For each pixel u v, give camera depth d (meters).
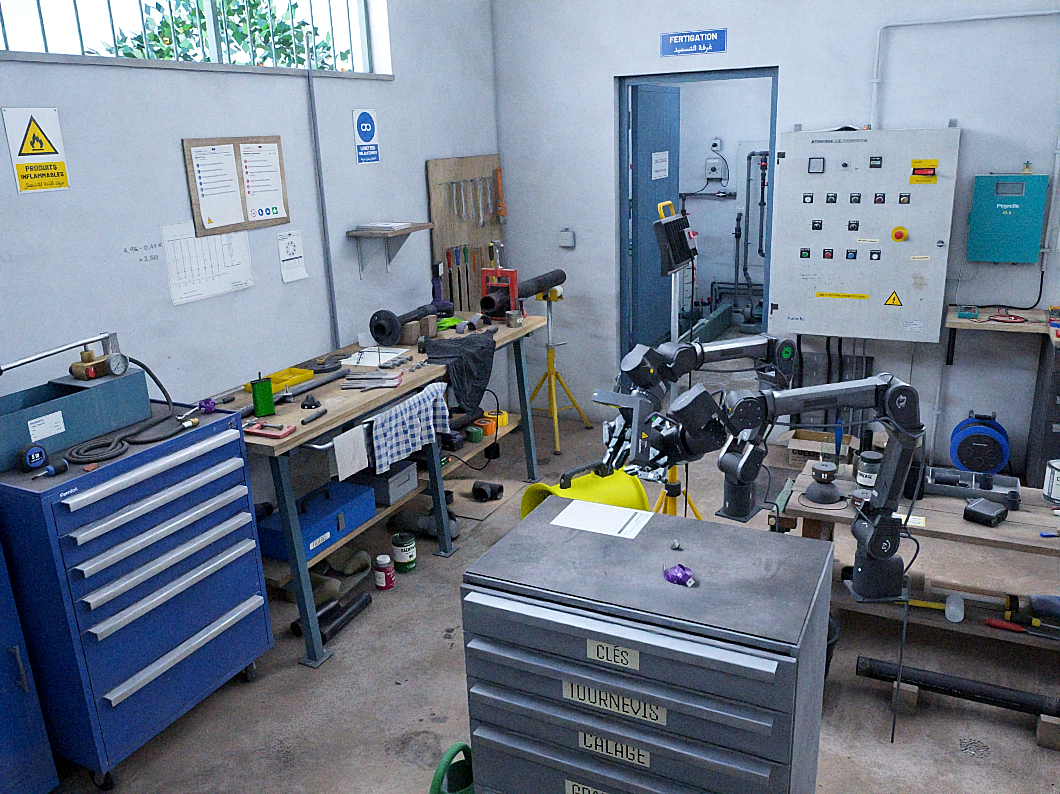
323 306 3.887
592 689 1.733
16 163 2.561
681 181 7.685
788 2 4.245
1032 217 3.940
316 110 3.718
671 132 5.478
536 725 1.828
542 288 4.715
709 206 7.635
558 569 1.821
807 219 4.241
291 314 3.704
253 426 2.821
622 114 4.857
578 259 5.139
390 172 4.238
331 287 3.887
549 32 4.833
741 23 4.370
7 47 2.627
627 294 5.146
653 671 1.654
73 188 2.738
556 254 5.195
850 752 2.496
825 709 2.684
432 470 3.684
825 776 2.408
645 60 4.638
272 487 3.703
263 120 3.446
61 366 2.762
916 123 4.141
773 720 1.565
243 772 2.512
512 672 1.817
